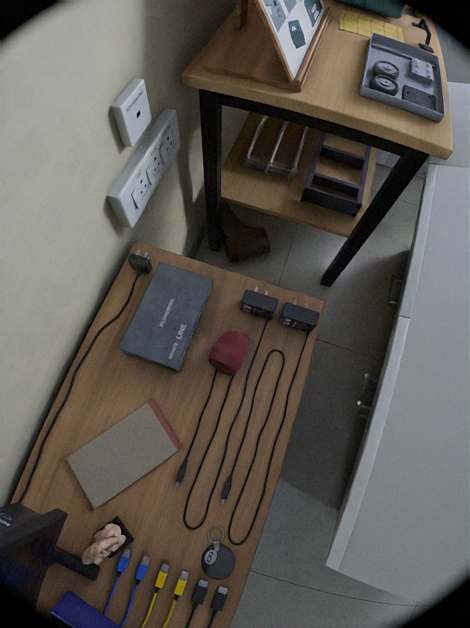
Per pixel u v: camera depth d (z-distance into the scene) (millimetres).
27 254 422
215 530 509
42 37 299
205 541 503
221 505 524
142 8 440
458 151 605
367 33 725
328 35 706
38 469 531
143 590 470
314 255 1337
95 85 425
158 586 463
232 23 710
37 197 403
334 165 1130
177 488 532
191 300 611
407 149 646
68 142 421
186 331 589
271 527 977
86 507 514
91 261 591
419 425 411
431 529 347
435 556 330
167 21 523
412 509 366
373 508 383
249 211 1408
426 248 530
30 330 479
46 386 569
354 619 868
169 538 502
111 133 510
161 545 498
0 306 401
